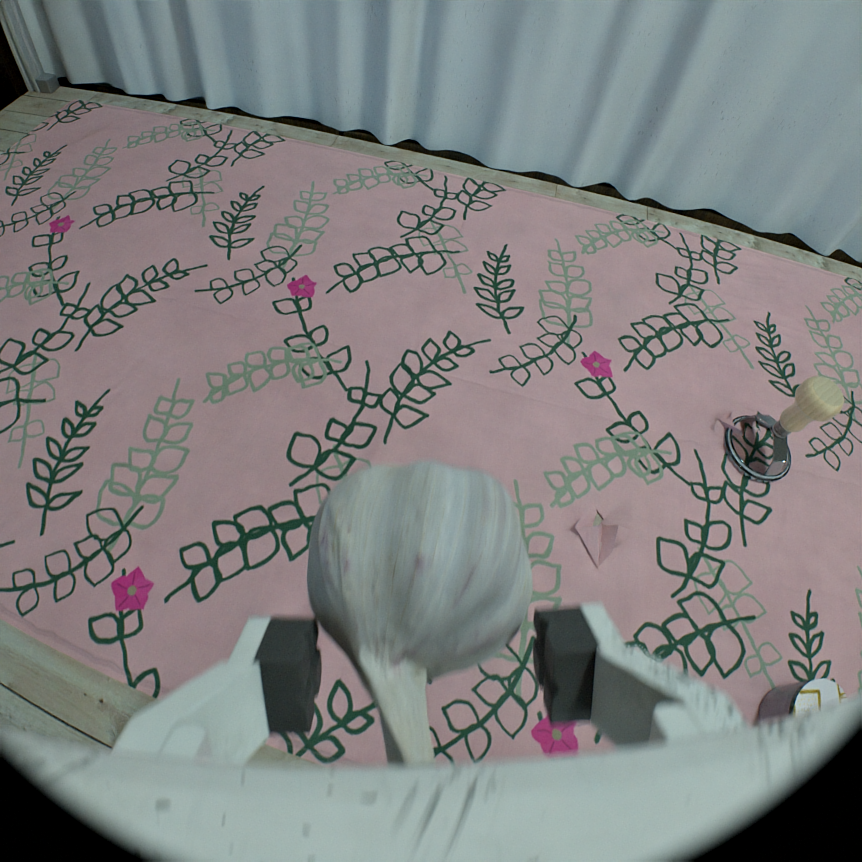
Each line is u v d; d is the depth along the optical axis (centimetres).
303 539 43.9
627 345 59.6
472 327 59.6
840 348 61.9
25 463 45.6
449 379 55.0
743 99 62.1
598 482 49.0
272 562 42.5
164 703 7.9
